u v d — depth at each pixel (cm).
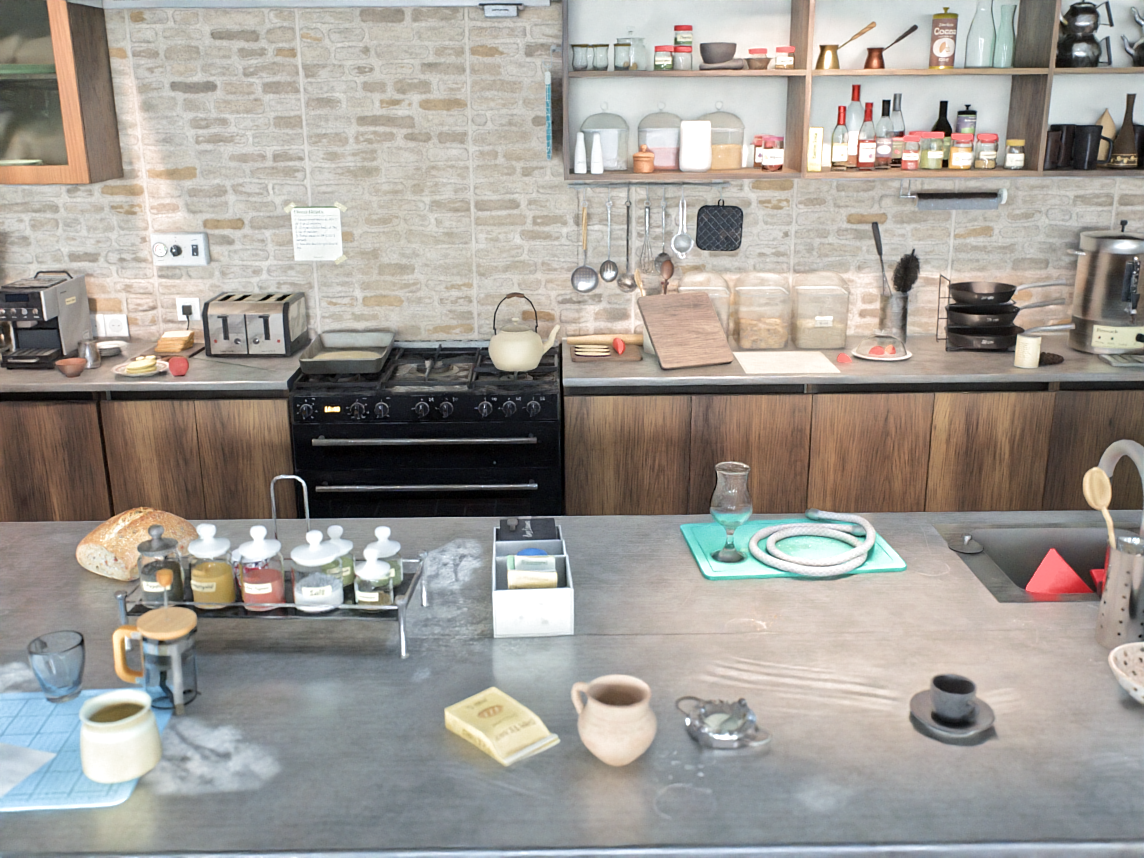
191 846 138.6
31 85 399.1
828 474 383.7
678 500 385.8
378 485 374.0
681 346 384.3
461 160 410.0
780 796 147.5
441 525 240.3
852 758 155.8
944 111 398.1
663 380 371.4
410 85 402.1
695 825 141.8
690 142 382.1
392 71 400.6
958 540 227.8
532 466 378.4
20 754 157.3
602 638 190.3
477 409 372.9
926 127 407.3
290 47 398.2
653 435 378.9
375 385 373.3
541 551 209.3
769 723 164.5
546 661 182.8
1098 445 382.0
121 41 396.8
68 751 158.1
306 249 417.9
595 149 382.1
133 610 187.0
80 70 372.9
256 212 414.6
